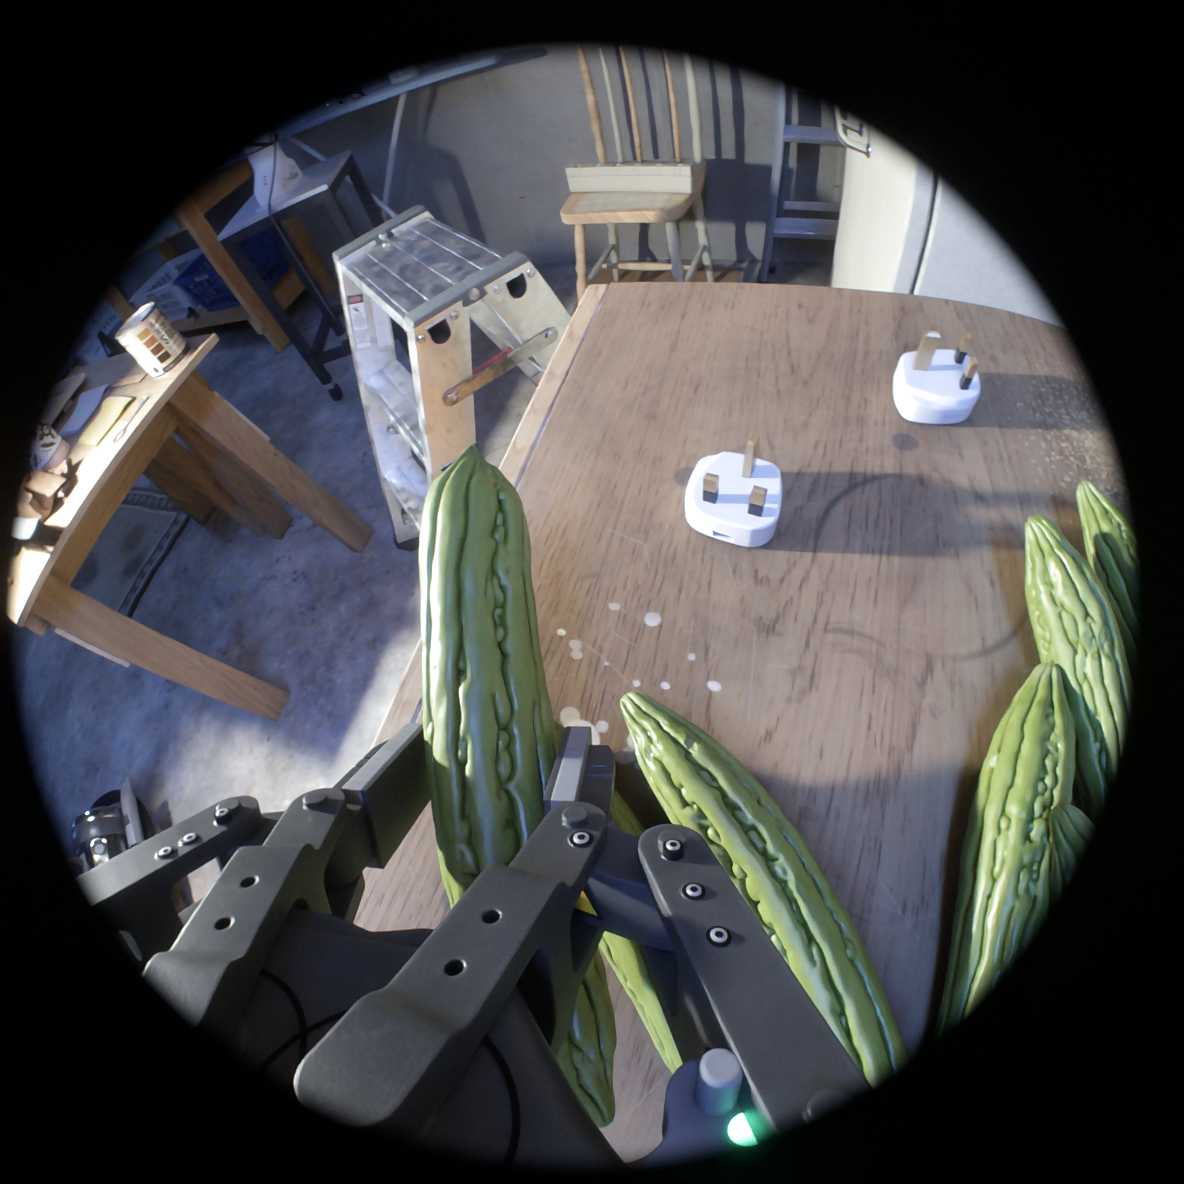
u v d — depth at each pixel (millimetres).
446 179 1854
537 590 253
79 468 839
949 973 135
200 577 1656
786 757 193
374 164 1844
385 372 1029
